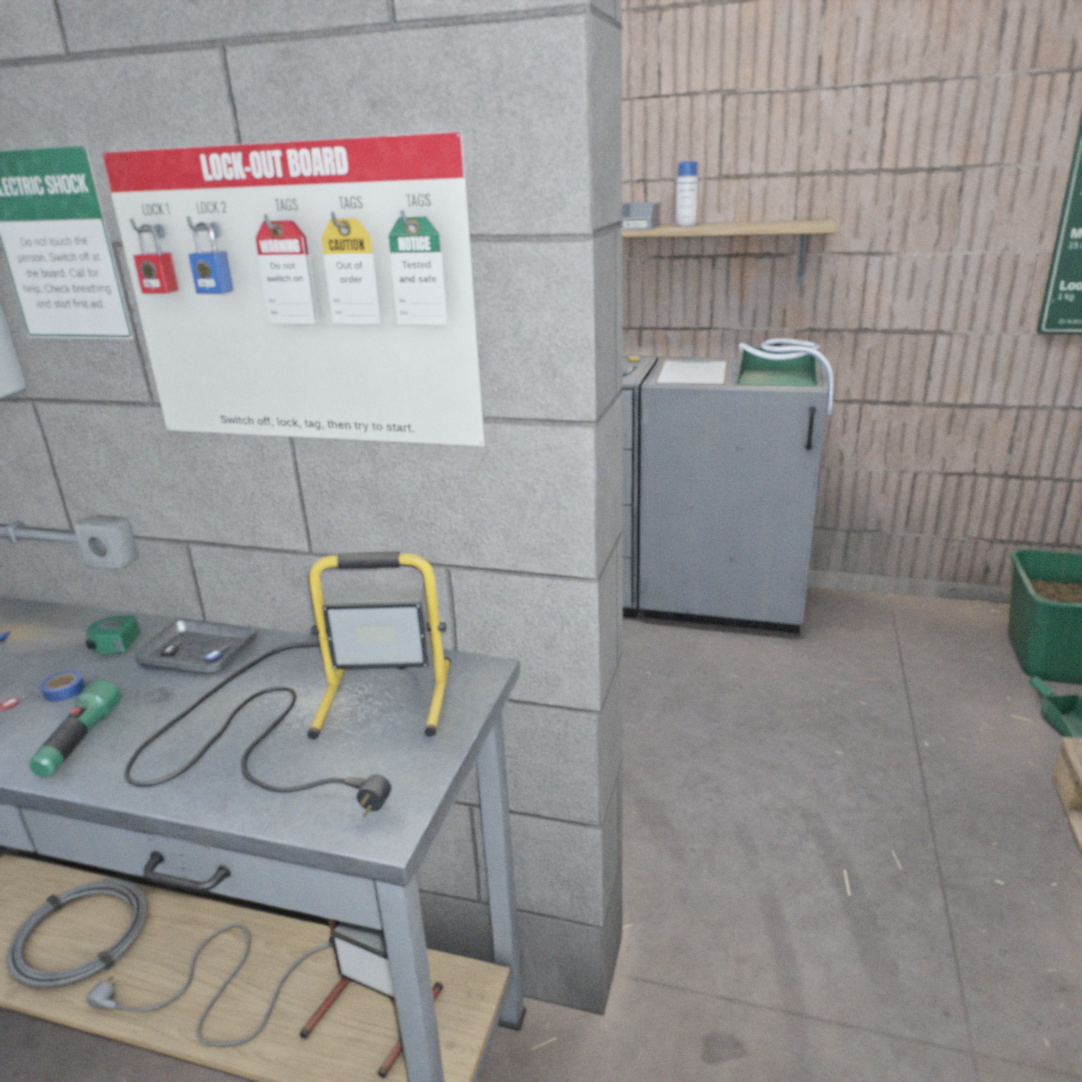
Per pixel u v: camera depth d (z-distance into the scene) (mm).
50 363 1416
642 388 2742
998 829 2131
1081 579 2858
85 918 1767
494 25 1015
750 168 2783
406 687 1322
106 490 1500
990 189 2622
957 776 2313
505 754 1497
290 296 1201
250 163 1171
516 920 1613
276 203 1185
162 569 1542
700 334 3051
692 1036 1671
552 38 1004
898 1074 1585
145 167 1218
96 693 1257
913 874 2013
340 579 1436
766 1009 1716
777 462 2720
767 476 2749
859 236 2777
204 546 1491
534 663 1396
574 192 1069
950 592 3187
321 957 1655
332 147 1130
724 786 2318
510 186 1088
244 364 1310
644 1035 1677
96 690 1261
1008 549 3064
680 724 2576
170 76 1153
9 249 1342
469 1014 1531
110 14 1140
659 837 2157
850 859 2064
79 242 1301
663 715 2620
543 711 1433
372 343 1234
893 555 3193
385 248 1168
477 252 1136
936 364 2873
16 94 1228
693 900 1972
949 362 2860
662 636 3044
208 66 1133
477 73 1043
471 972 1610
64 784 1147
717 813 2226
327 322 1240
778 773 2356
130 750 1208
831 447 3089
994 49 2475
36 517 1577
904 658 2847
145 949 1690
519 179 1082
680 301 3022
